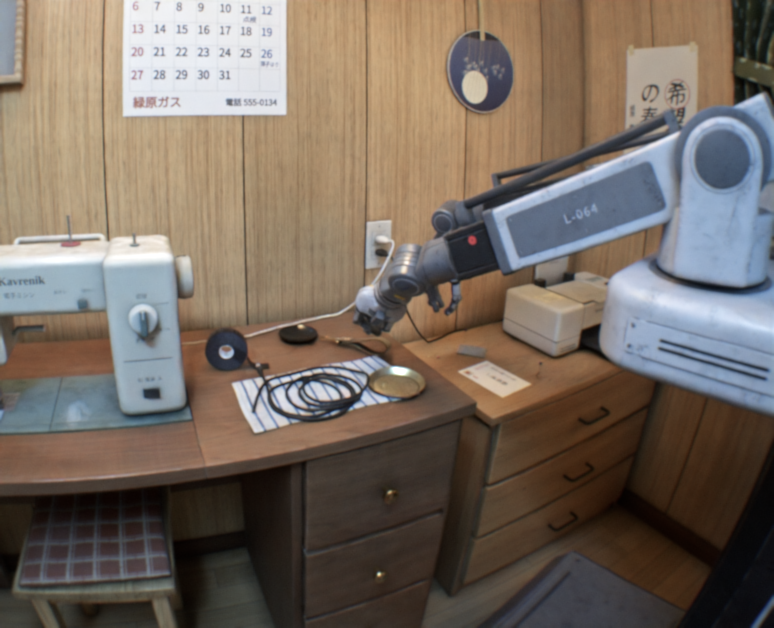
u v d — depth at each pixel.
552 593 0.749
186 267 0.772
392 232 1.269
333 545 0.729
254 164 1.125
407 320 1.321
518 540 1.030
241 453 0.649
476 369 1.124
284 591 0.793
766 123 0.334
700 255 0.363
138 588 0.667
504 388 1.019
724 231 0.345
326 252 1.212
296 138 1.151
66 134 0.977
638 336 0.383
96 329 1.042
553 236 0.524
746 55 0.846
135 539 0.767
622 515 1.182
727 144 0.336
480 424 0.955
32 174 0.961
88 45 0.970
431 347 1.268
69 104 0.972
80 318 1.028
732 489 0.872
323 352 0.994
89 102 0.986
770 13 0.773
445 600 0.995
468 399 0.780
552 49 1.400
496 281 1.418
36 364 0.875
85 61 0.972
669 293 0.372
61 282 0.682
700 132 0.357
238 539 1.219
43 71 0.944
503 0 1.314
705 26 1.012
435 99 1.268
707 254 0.358
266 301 1.174
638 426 1.155
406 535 0.772
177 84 1.043
